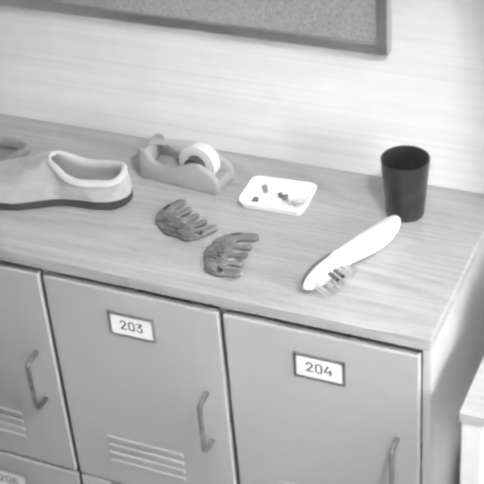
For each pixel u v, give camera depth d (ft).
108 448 7.336
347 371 6.277
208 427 6.901
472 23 6.375
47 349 7.078
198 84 7.241
